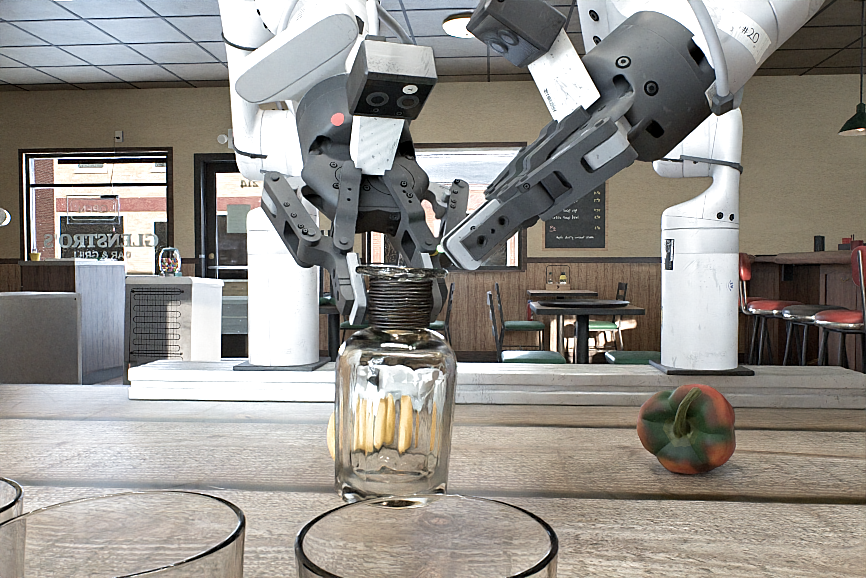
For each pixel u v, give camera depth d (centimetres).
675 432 59.4
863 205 712.2
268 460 64.6
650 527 47.9
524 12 38.5
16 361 347.2
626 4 43.1
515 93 734.2
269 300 91.9
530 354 437.9
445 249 41.0
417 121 742.6
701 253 87.9
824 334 386.0
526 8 38.5
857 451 67.5
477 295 743.5
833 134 712.2
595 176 36.6
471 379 90.5
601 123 35.8
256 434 74.6
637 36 39.7
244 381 92.7
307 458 65.2
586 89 40.6
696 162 88.9
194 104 759.6
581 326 442.9
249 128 90.4
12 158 776.4
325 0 53.4
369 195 44.9
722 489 56.1
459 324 745.8
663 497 54.1
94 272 610.7
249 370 91.8
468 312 744.8
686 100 39.4
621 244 731.0
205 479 58.9
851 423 79.4
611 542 45.4
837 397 87.3
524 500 53.5
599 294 734.2
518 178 39.7
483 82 736.3
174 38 595.2
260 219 91.9
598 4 44.1
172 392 93.4
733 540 45.7
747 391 88.7
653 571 41.0
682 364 89.3
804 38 597.2
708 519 49.4
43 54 639.6
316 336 95.5
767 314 469.0
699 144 87.7
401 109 42.3
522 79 727.5
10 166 776.9
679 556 43.2
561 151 37.1
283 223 42.8
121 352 655.4
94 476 59.7
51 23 558.0
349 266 41.0
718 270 87.7
